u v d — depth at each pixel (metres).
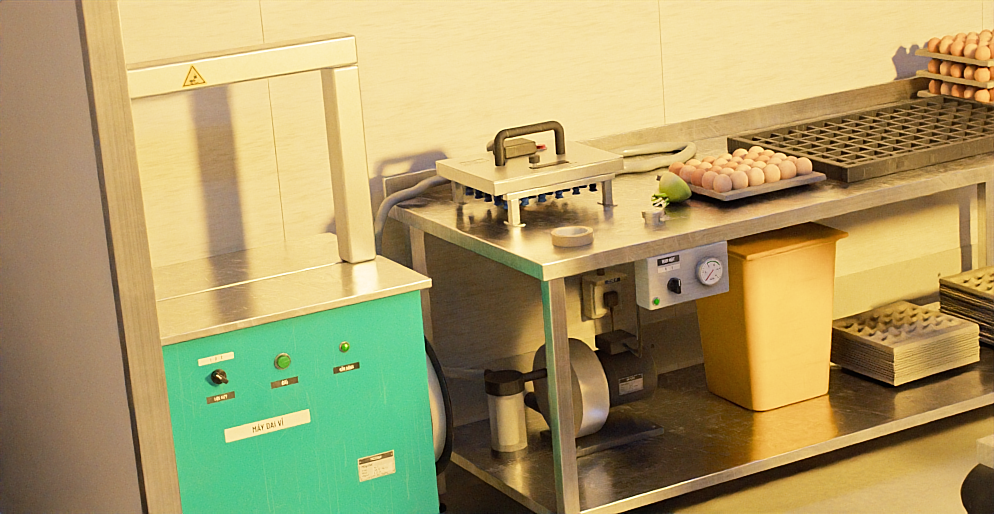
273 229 4.965
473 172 4.753
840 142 5.148
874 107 5.696
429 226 4.814
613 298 5.413
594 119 5.363
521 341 5.390
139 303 3.271
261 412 4.358
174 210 4.827
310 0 4.892
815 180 4.831
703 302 5.219
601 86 5.354
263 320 4.294
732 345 5.146
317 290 4.450
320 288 4.464
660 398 5.293
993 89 5.544
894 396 5.179
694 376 5.444
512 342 5.377
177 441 4.273
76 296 3.532
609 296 5.405
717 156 5.235
